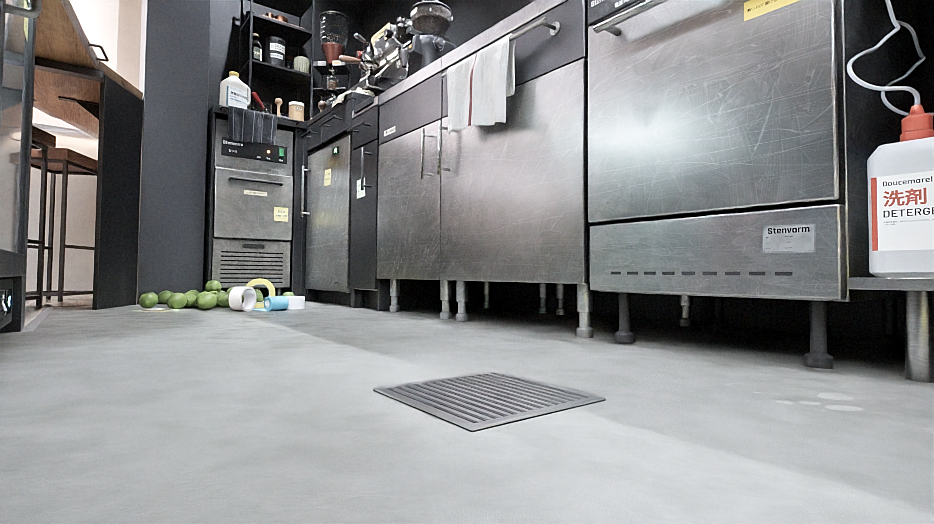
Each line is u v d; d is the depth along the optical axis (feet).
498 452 1.331
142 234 7.197
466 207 4.798
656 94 3.219
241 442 1.390
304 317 5.314
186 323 4.582
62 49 5.530
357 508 1.006
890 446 1.407
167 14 7.453
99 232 6.154
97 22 9.769
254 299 6.182
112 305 6.462
